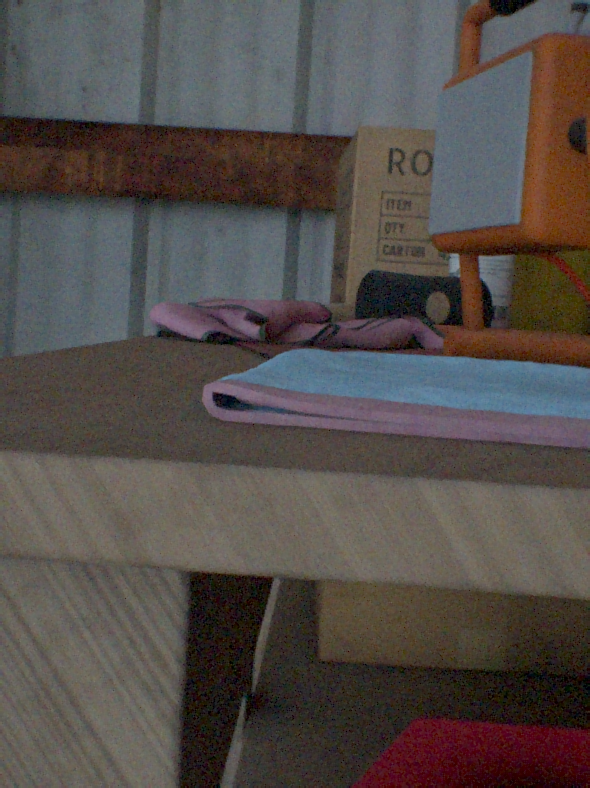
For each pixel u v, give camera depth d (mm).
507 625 1266
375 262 1585
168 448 224
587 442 269
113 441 229
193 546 207
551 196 719
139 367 463
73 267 2464
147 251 2489
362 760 1006
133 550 208
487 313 989
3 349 2514
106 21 2431
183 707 232
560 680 1264
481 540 205
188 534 207
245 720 1097
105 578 229
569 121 717
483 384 323
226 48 2422
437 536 206
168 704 230
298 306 814
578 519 205
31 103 2444
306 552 207
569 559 205
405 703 1159
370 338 754
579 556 205
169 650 229
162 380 400
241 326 753
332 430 275
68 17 2434
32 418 260
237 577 348
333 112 2422
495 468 225
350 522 206
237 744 1087
